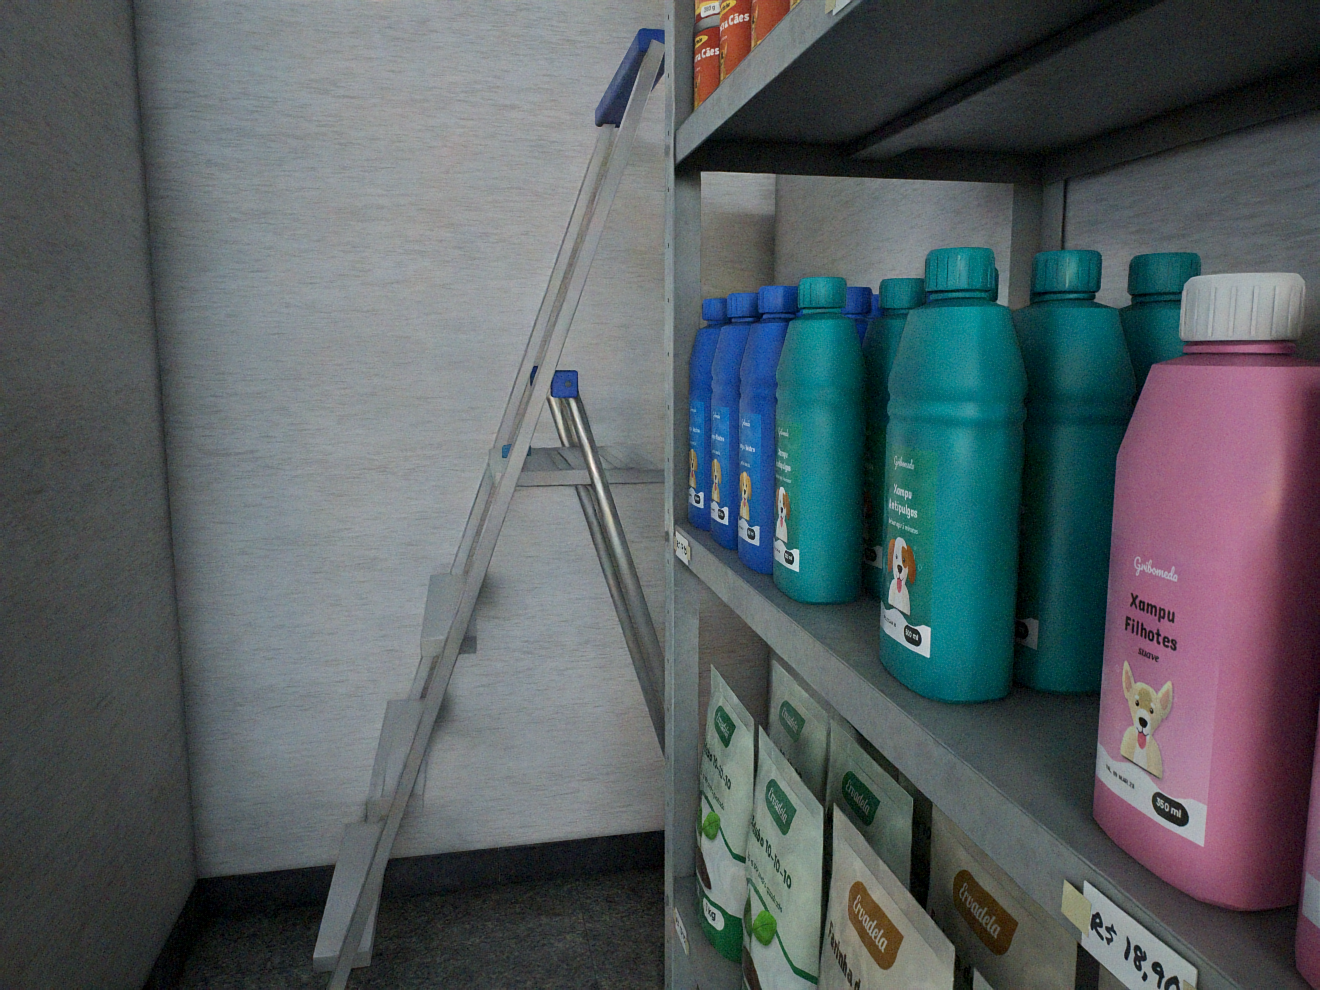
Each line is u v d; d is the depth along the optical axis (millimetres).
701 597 1884
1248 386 265
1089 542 440
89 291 1328
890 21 569
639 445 1816
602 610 1846
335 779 1784
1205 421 274
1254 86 701
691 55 875
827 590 609
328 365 1680
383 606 1758
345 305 1672
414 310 1698
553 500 1796
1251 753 269
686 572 943
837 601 611
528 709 1842
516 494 1780
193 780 1731
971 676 436
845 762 779
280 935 1707
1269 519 260
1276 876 274
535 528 1796
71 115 1284
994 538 429
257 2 1579
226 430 1660
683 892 959
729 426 768
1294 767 270
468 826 1850
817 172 911
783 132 857
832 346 593
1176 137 778
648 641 1341
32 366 1146
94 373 1337
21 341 1119
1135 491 299
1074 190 926
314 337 1669
